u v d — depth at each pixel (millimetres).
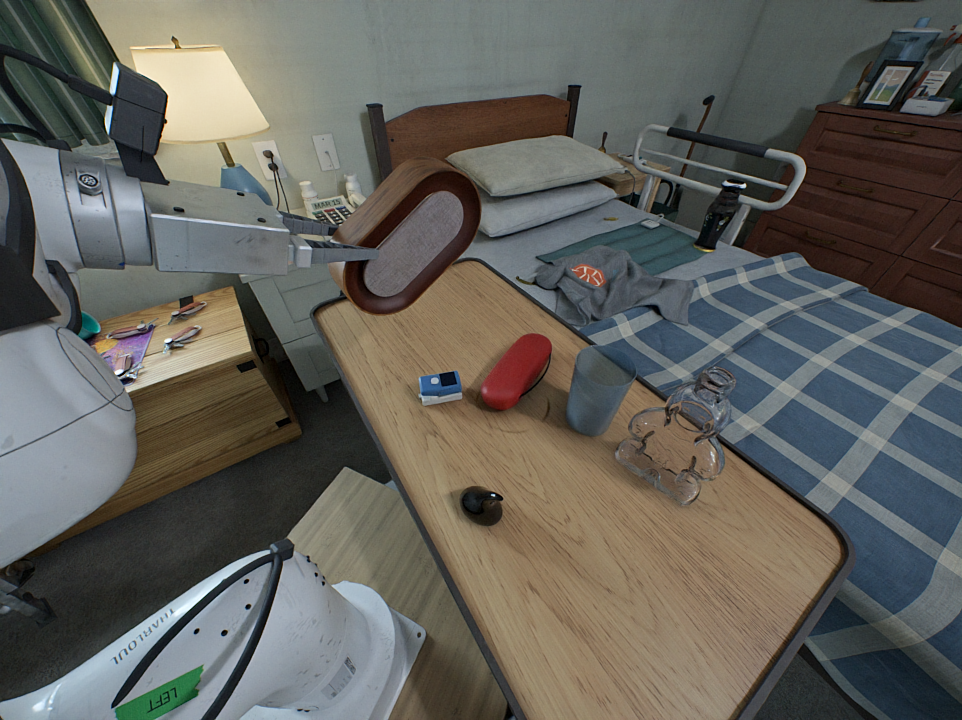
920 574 488
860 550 513
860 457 632
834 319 925
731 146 1182
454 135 1393
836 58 1886
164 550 1054
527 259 1166
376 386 532
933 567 500
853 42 1819
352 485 550
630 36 1675
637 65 1793
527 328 634
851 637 526
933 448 645
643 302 886
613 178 1694
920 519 553
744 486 420
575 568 356
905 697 492
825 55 1913
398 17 1162
